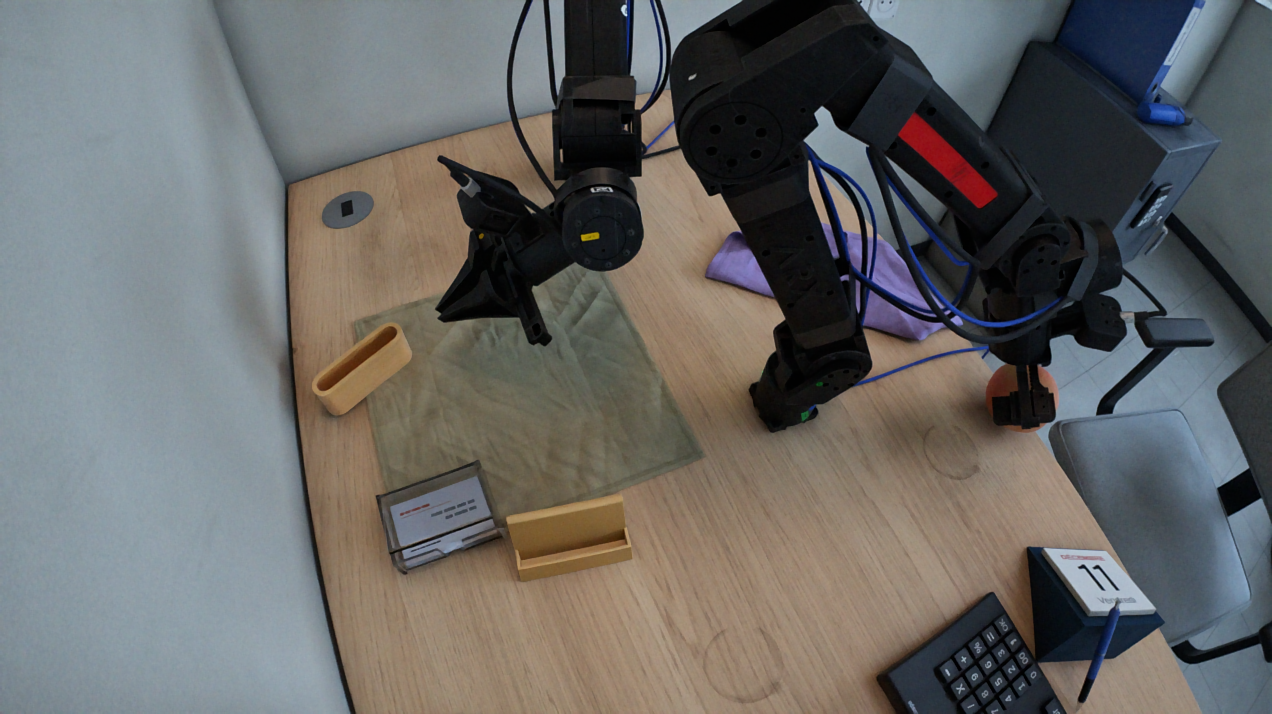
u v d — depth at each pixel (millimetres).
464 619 454
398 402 566
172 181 373
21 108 179
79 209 235
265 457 443
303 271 664
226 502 344
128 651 184
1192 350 1661
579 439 555
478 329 623
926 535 513
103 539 198
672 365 610
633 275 679
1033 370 478
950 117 284
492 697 419
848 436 572
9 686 108
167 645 216
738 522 517
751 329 642
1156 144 938
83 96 242
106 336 247
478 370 593
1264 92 1414
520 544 471
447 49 722
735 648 452
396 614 451
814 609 473
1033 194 324
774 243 368
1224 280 1885
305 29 605
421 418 558
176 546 262
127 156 300
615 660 443
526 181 769
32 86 188
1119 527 801
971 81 1201
